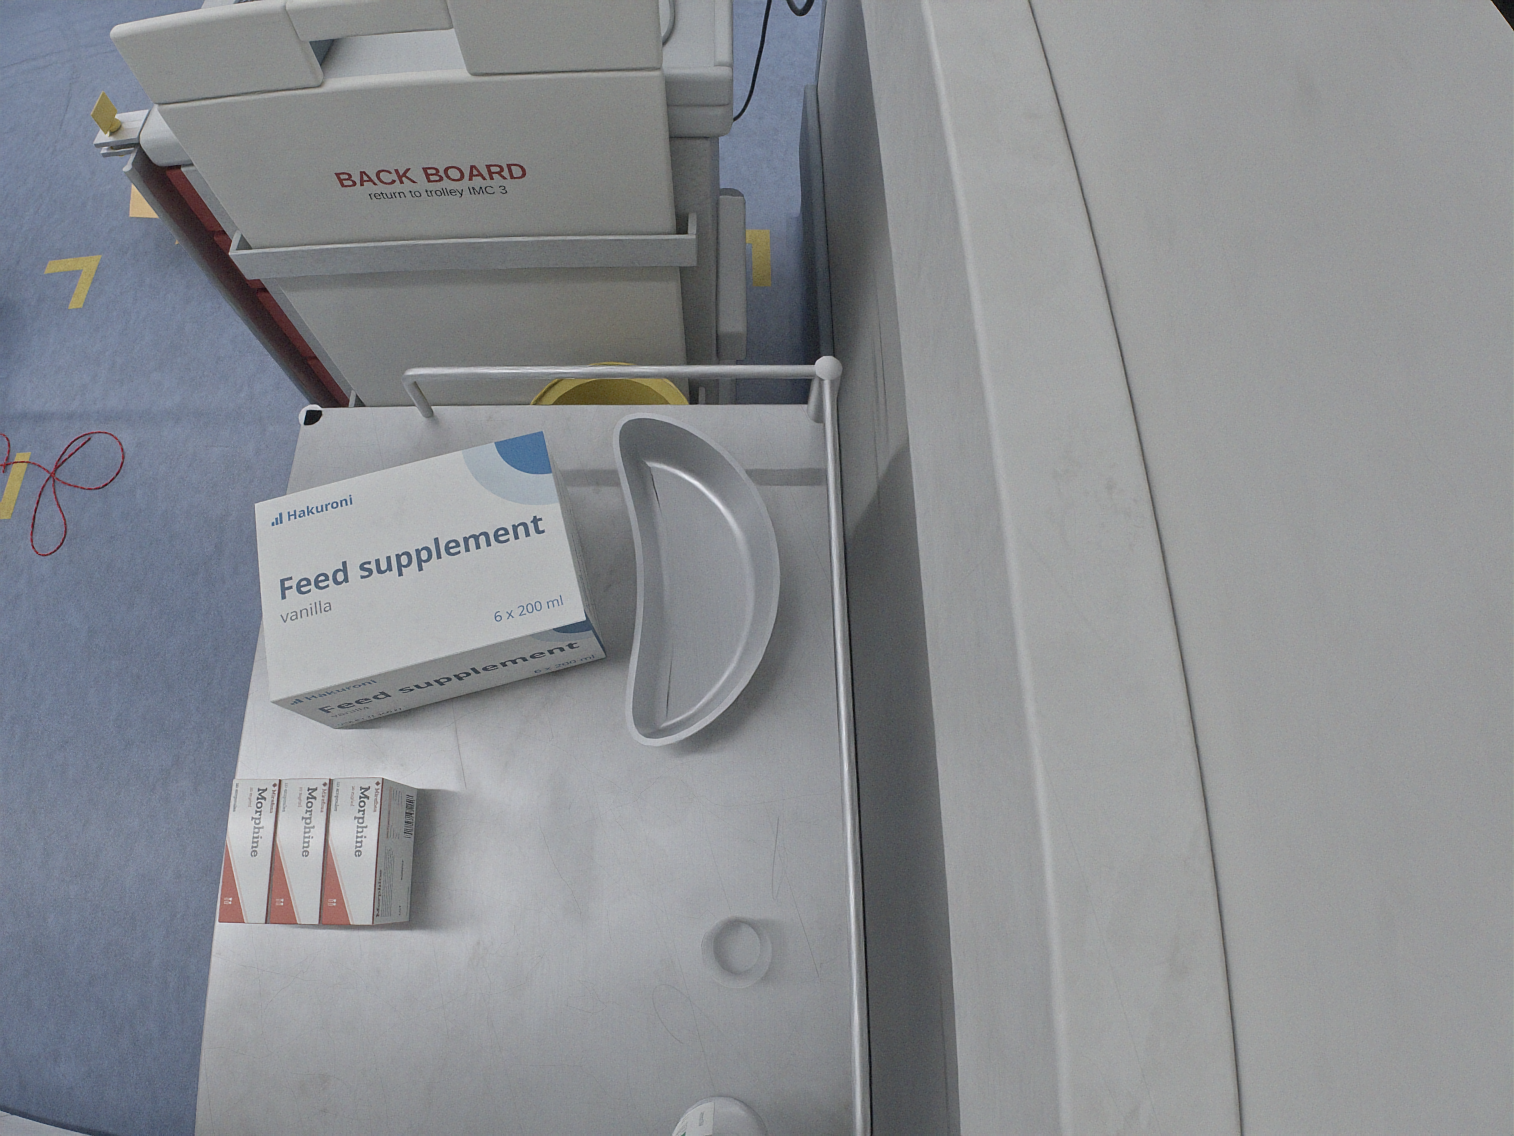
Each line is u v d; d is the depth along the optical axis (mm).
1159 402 304
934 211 398
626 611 602
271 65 586
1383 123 180
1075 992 248
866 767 969
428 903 532
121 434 1648
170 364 1707
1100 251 350
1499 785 154
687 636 594
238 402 1672
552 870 540
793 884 538
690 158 721
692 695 579
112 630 1499
